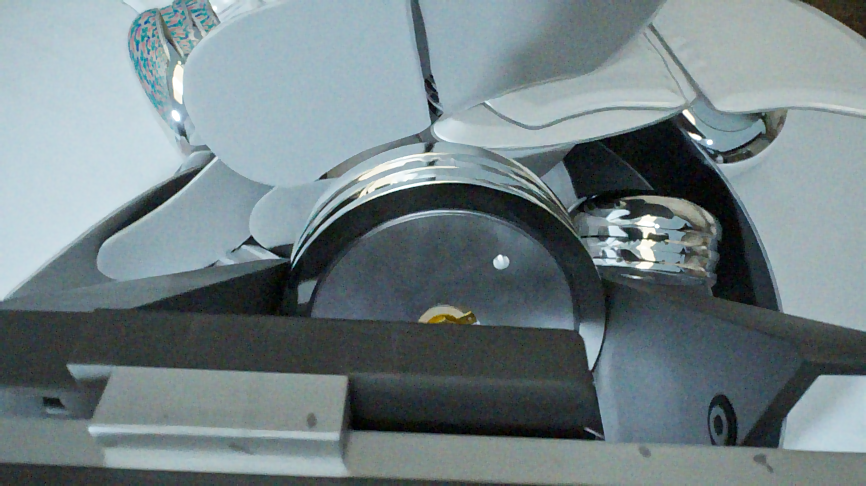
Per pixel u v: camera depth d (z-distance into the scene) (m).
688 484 0.061
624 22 0.184
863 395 0.339
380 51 0.164
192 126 0.233
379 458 0.061
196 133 0.200
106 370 0.062
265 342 0.064
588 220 0.292
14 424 0.062
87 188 0.377
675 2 0.240
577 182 0.358
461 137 0.202
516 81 0.200
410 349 0.064
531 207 0.133
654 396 0.116
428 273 0.138
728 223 0.304
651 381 0.117
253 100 0.169
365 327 0.066
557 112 0.201
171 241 0.228
